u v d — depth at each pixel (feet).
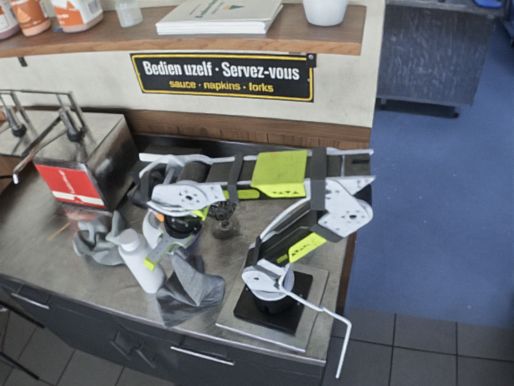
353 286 6.077
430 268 6.144
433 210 7.007
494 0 7.060
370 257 6.431
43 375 5.342
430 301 5.725
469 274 5.967
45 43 2.534
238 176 1.788
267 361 3.002
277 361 2.936
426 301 5.735
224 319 2.640
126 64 3.271
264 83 3.047
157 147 3.596
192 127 3.646
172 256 2.568
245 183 1.747
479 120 8.836
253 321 2.604
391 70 8.435
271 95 3.117
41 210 3.661
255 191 1.752
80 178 3.221
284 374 3.169
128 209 3.554
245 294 2.714
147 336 3.430
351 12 2.295
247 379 3.627
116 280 2.998
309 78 2.904
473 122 8.796
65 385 5.224
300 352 2.468
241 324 2.603
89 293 2.926
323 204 1.735
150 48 2.322
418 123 8.919
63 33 2.629
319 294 2.712
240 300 2.683
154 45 2.298
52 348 5.672
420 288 5.908
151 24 2.473
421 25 7.458
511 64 10.766
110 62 3.296
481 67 7.710
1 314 6.165
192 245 3.189
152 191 1.976
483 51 7.426
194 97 3.366
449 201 7.121
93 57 3.297
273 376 3.303
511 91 9.677
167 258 3.115
